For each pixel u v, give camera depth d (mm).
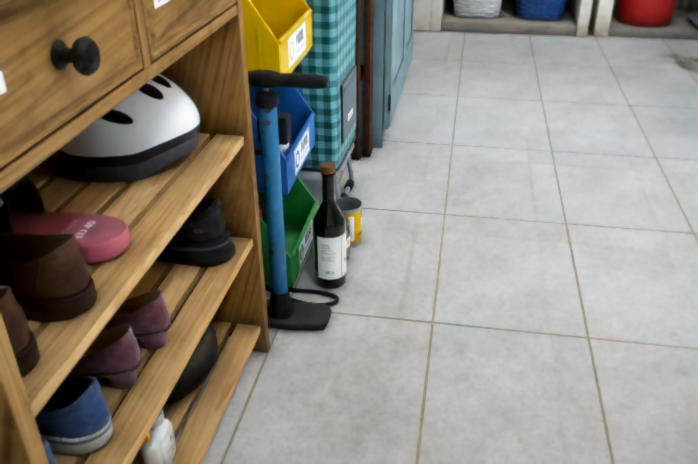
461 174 2182
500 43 3486
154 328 999
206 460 1203
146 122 1025
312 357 1434
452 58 3266
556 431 1256
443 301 1601
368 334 1498
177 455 1120
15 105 572
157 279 1191
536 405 1313
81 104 672
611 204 2005
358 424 1273
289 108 1710
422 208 1989
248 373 1393
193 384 1216
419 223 1914
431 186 2110
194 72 1159
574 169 2210
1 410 602
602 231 1872
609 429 1260
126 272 834
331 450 1221
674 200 2025
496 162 2258
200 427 1172
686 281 1666
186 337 1053
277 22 1606
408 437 1246
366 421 1280
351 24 1863
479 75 3043
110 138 1018
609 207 1989
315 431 1259
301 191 1821
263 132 1308
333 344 1470
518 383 1365
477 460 1200
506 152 2326
